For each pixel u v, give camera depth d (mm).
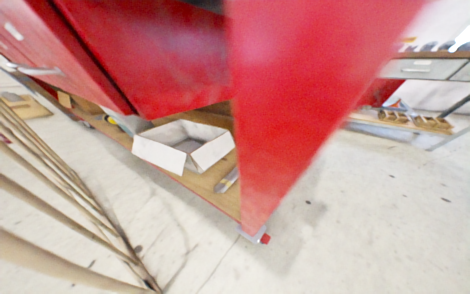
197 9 199
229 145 562
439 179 819
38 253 117
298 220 598
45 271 123
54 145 1098
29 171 268
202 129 617
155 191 723
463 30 1472
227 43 267
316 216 615
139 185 756
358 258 484
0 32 285
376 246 517
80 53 151
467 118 1740
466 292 415
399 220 603
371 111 1367
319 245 517
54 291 408
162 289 414
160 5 166
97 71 167
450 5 1393
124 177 807
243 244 518
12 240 104
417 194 723
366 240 534
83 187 723
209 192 439
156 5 164
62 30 135
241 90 55
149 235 541
